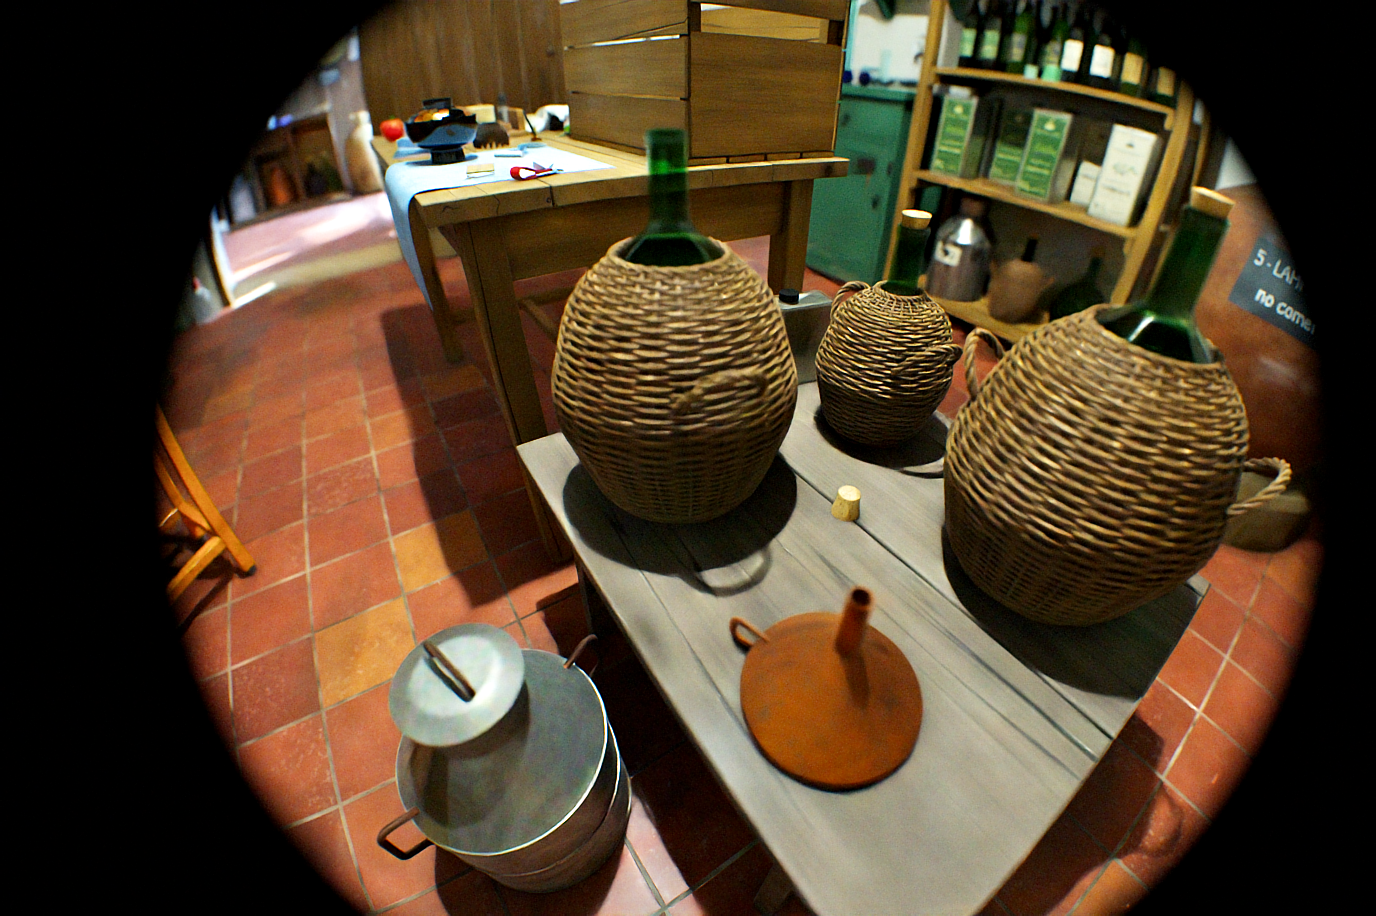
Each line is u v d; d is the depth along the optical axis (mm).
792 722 464
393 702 471
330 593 1045
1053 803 441
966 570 640
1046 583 519
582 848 611
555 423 1571
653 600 612
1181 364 416
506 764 508
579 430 587
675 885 690
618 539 685
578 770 563
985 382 584
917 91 1879
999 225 2234
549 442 845
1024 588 549
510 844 508
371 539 1174
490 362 842
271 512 1220
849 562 670
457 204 621
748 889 690
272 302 2346
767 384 546
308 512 1229
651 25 726
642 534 694
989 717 511
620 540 684
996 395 541
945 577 655
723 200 918
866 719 455
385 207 3921
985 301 2251
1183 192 1554
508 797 508
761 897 629
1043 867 704
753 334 558
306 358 1870
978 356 2045
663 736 866
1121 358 439
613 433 559
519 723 525
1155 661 558
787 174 892
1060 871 696
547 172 724
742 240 3165
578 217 784
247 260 2986
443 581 1094
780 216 1011
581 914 651
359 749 799
